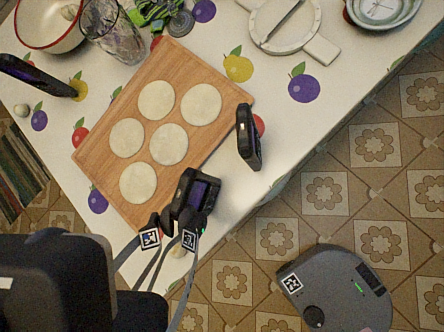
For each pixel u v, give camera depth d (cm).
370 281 86.0
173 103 40.6
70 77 48.8
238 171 37.1
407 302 91.1
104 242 9.5
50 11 50.5
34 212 145.0
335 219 101.2
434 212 92.5
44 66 51.2
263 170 36.1
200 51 41.6
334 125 34.4
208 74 39.6
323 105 35.0
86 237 8.8
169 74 41.9
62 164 46.5
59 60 50.2
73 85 48.3
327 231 101.4
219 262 111.8
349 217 99.9
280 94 36.9
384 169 98.8
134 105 43.0
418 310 89.9
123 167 41.9
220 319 108.4
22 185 149.8
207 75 39.7
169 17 43.3
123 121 42.9
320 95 35.3
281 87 37.0
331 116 34.5
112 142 42.9
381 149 100.0
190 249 23.2
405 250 93.4
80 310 7.5
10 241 8.5
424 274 90.8
